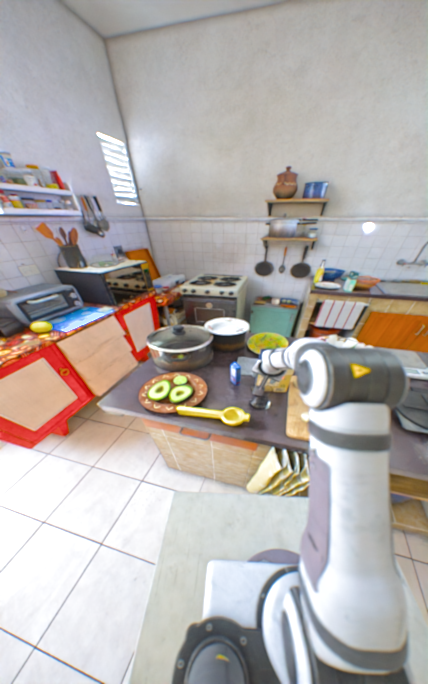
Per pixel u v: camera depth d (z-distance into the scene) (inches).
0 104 43.63
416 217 67.93
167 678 12.31
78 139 58.66
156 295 83.26
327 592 6.14
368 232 73.81
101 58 59.25
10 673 27.55
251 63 55.51
